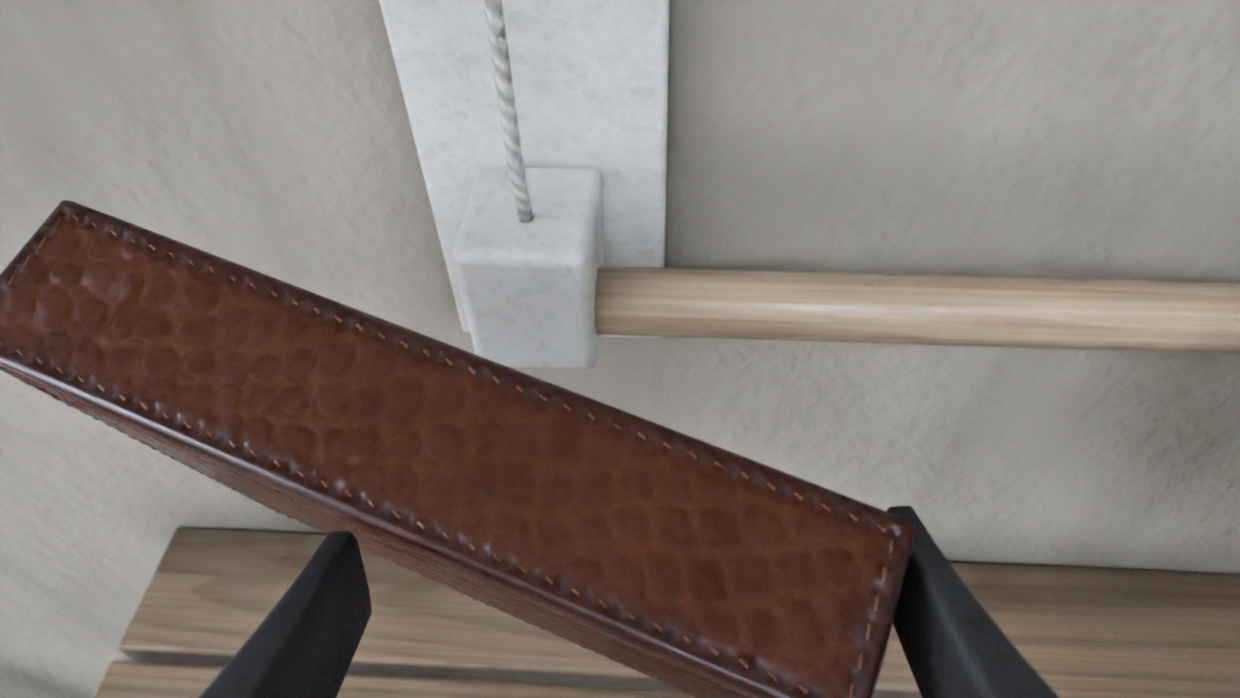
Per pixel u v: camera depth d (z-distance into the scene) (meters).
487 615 0.436
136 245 0.112
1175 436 0.358
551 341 0.247
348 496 0.096
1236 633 0.421
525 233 0.228
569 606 0.090
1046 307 0.235
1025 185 0.264
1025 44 0.229
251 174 0.280
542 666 0.417
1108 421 0.353
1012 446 0.371
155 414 0.101
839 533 0.093
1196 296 0.234
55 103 0.263
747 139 0.257
